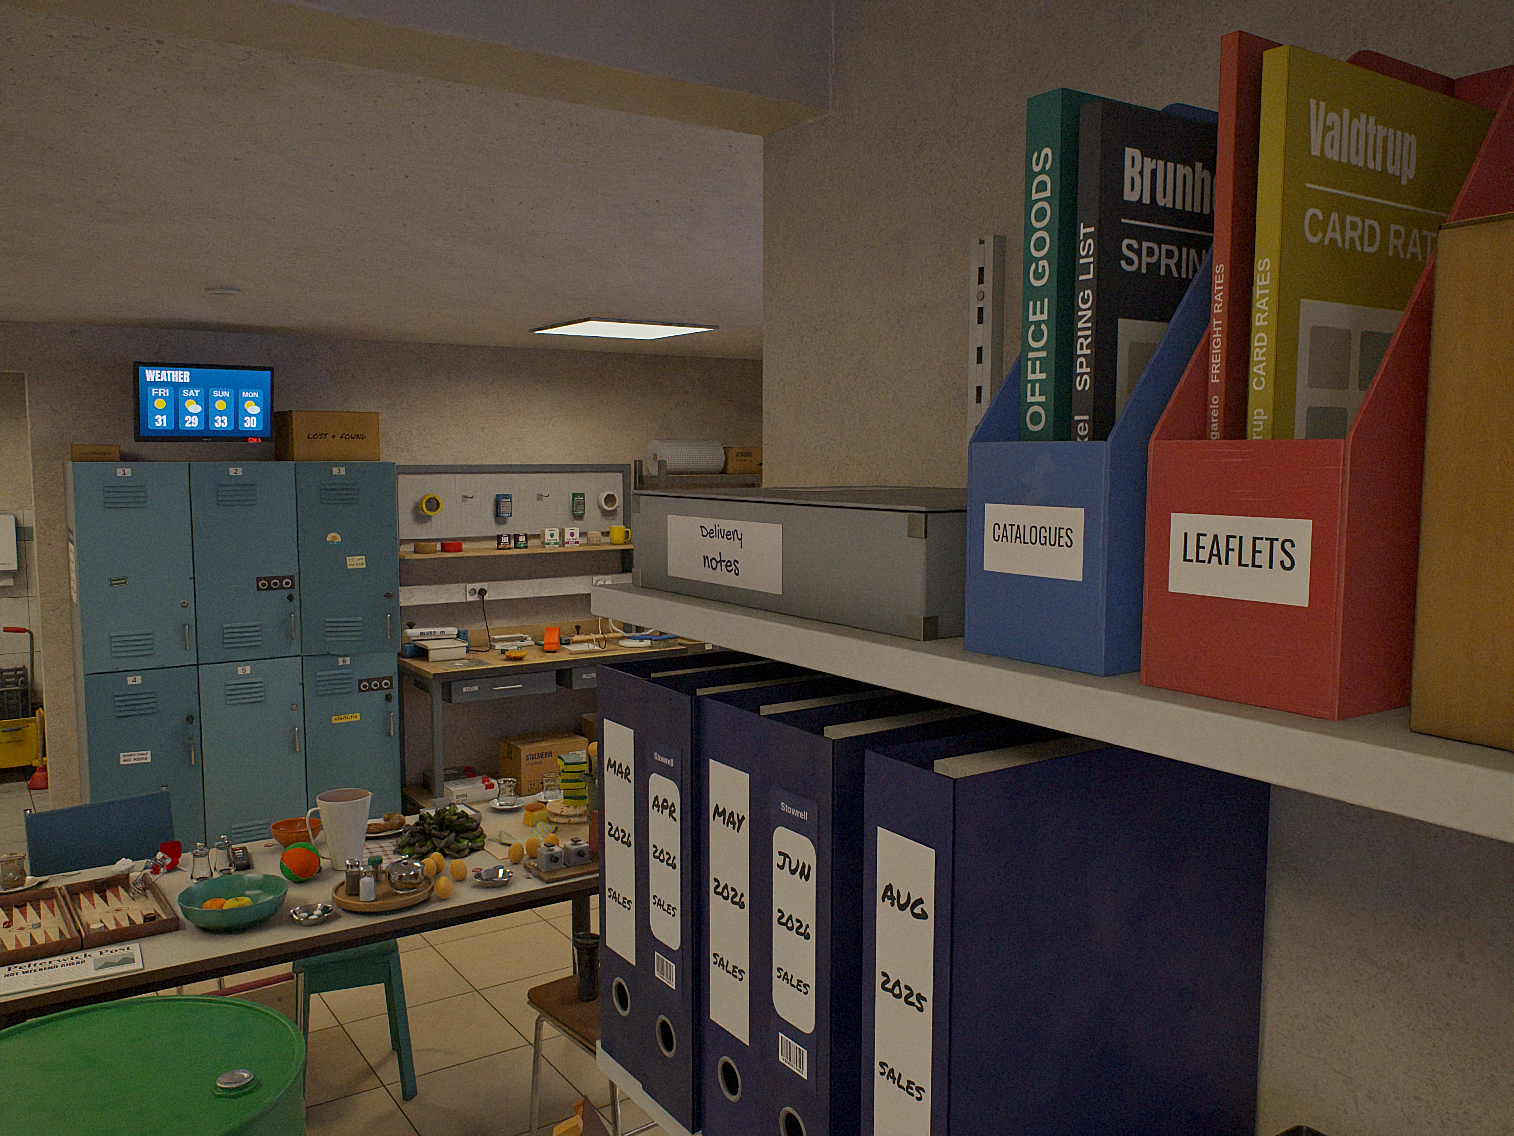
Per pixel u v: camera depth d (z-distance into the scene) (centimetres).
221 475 506.5
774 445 127.9
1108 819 70.7
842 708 81.4
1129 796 71.6
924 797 65.3
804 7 114.1
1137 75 87.6
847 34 114.3
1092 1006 71.3
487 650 604.7
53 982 254.3
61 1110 180.3
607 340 582.4
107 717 490.5
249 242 309.8
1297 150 52.3
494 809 380.0
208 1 88.7
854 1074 75.1
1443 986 73.0
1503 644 43.5
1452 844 72.1
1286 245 52.5
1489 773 41.4
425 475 597.4
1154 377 58.4
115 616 489.1
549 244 312.1
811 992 74.9
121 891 306.5
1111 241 60.8
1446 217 59.7
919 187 107.3
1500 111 52.1
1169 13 85.1
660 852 89.2
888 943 68.5
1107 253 60.7
